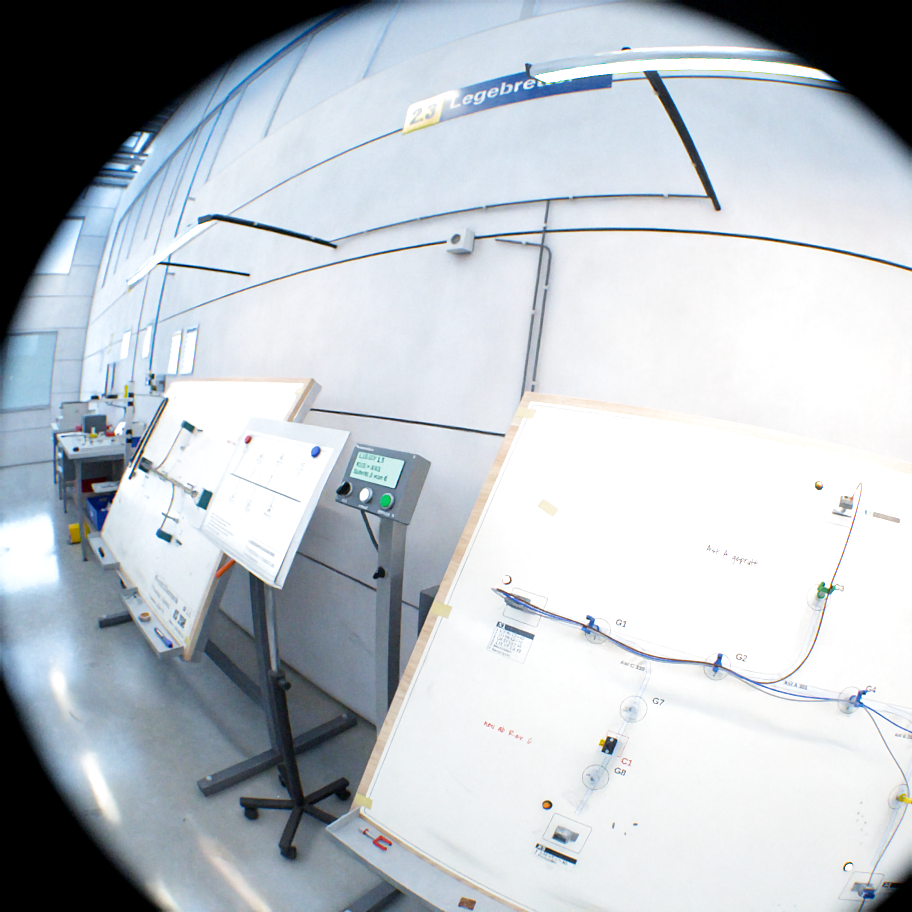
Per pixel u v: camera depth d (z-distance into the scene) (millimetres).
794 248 912
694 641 727
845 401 919
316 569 1949
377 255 1591
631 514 856
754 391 1035
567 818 680
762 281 975
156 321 2800
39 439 5431
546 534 905
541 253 1250
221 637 2307
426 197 1447
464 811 745
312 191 1782
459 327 1437
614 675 756
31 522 3021
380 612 1001
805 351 953
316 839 1205
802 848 506
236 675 1604
